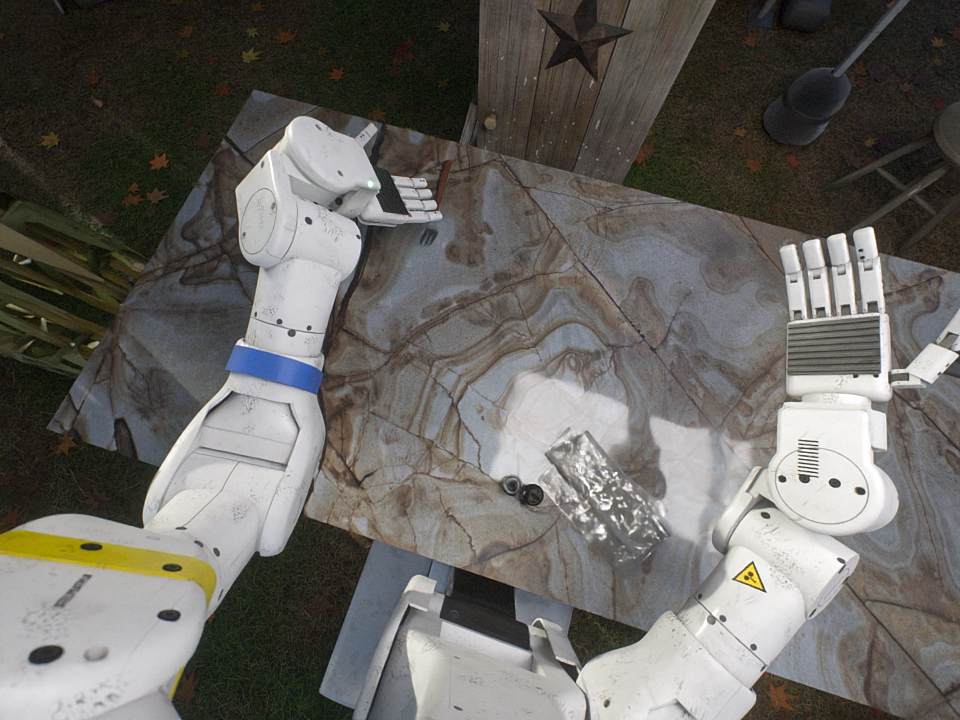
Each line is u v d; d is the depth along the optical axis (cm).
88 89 186.8
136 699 15.6
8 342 97.1
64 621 15.5
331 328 68.5
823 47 201.3
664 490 61.8
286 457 42.5
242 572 130.4
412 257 72.6
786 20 201.1
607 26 80.0
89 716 14.0
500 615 53.7
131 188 171.1
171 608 18.2
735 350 68.5
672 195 174.7
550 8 80.2
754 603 37.3
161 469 37.8
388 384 65.9
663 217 75.9
